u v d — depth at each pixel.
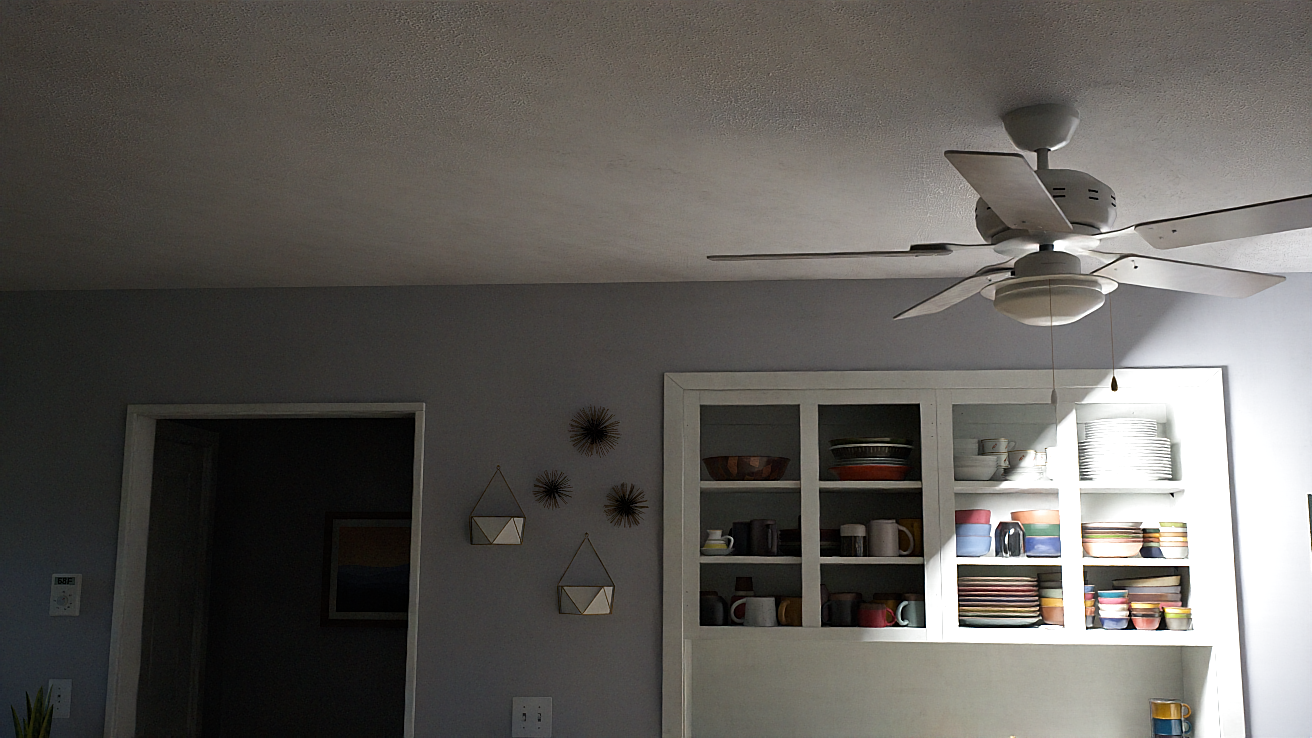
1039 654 4.093
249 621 5.453
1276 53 2.278
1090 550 3.918
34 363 4.233
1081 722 4.051
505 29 2.193
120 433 4.169
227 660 5.436
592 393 4.049
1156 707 3.938
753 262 3.824
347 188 3.110
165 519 4.955
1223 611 3.763
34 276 4.069
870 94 2.480
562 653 3.933
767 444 4.271
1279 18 2.136
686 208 3.262
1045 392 3.919
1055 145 2.566
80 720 4.036
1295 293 3.902
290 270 3.964
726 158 2.867
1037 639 3.810
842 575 4.183
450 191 3.128
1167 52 2.275
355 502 5.491
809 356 4.005
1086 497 4.152
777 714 4.137
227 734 5.388
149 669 4.837
